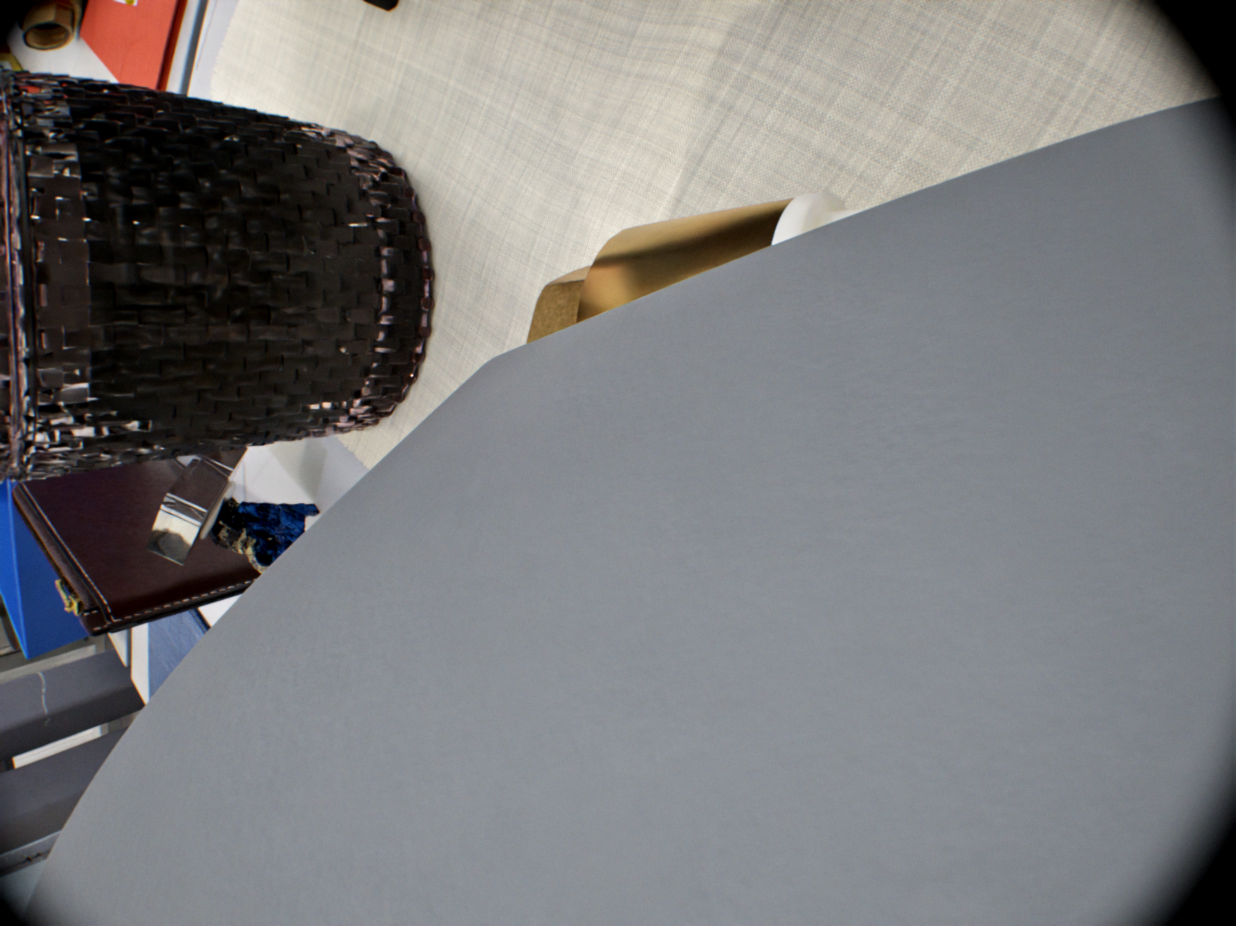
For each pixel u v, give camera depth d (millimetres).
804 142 108
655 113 123
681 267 83
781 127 110
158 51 242
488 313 158
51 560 194
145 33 249
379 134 171
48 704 397
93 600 179
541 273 146
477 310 160
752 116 113
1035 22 84
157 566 200
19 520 312
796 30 105
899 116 99
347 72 175
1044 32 84
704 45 115
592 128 132
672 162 123
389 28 163
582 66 131
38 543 204
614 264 90
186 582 197
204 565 207
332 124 183
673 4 117
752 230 80
